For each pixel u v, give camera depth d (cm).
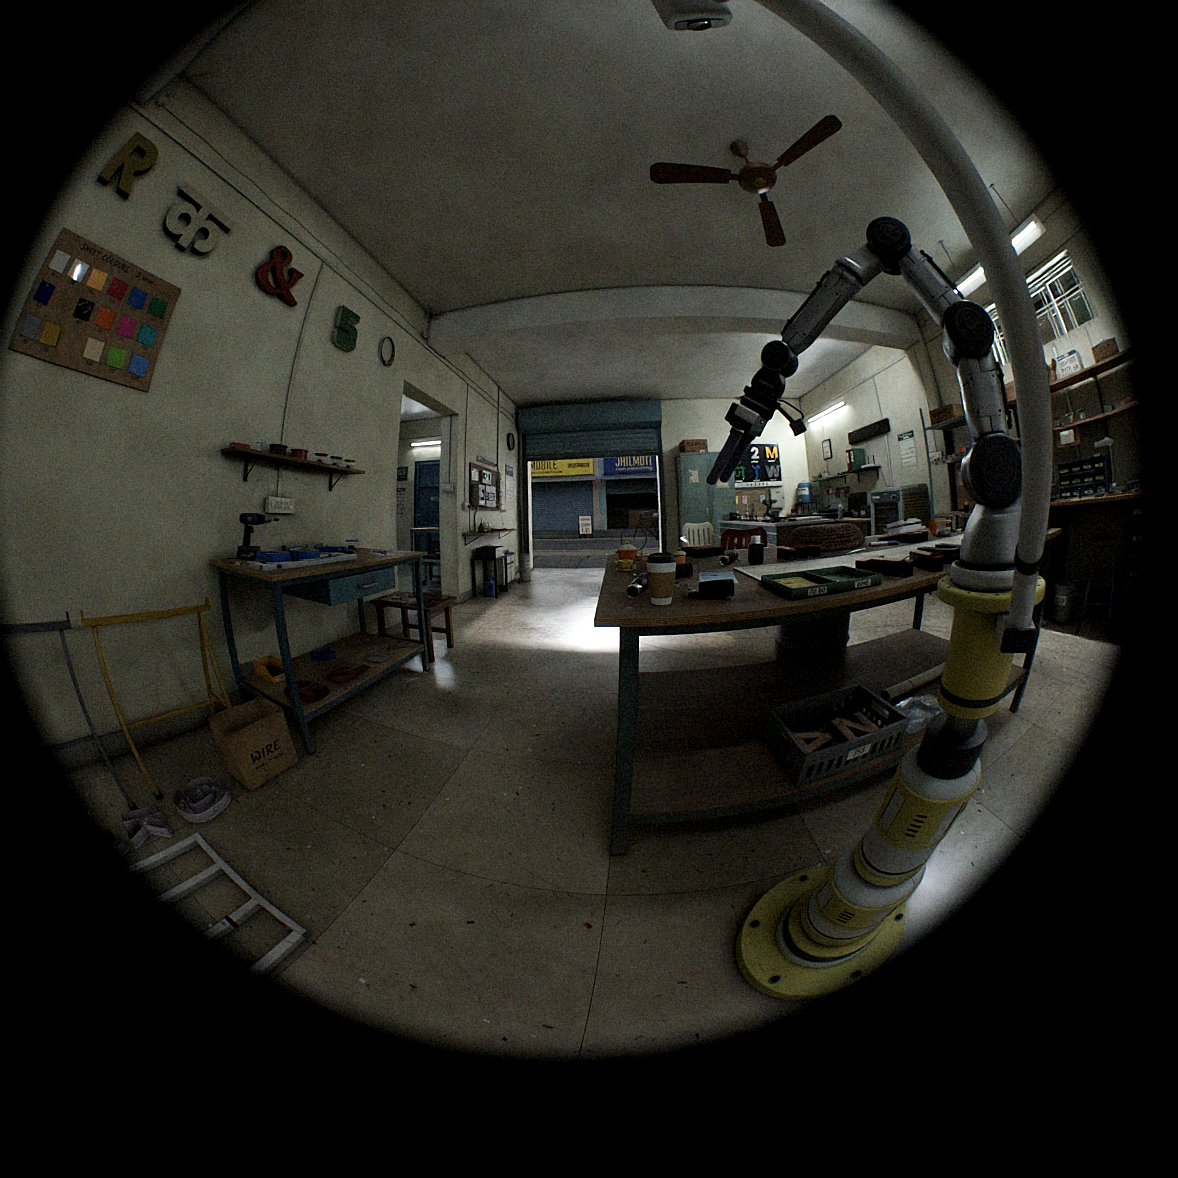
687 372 465.9
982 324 17.1
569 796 84.3
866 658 107.9
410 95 84.3
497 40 61.1
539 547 1043.7
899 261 26.5
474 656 212.5
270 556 99.0
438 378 330.1
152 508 70.8
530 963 20.0
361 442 217.0
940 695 20.5
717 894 35.4
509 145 129.6
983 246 5.5
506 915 34.8
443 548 366.1
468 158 135.5
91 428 39.8
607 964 19.4
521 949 24.2
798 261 206.4
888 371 290.3
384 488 243.0
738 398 464.7
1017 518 14.8
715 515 506.8
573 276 261.1
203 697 75.3
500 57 71.4
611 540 1246.7
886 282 192.8
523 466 607.2
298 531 157.4
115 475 52.7
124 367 51.6
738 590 72.0
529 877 48.7
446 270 240.7
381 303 228.2
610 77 85.0
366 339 215.8
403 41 50.3
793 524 245.6
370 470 226.8
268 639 124.0
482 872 49.1
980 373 19.4
